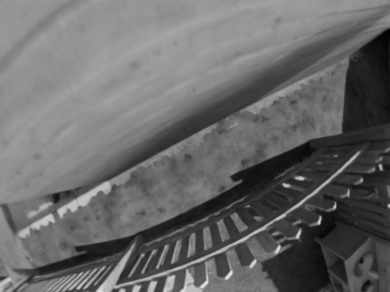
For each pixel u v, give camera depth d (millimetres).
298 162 1565
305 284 1446
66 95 256
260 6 268
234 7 256
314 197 807
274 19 332
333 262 1360
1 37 92
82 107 323
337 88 1617
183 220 1547
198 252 937
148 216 1555
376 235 922
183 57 357
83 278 1089
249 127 1599
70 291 819
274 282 1463
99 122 434
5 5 71
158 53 301
